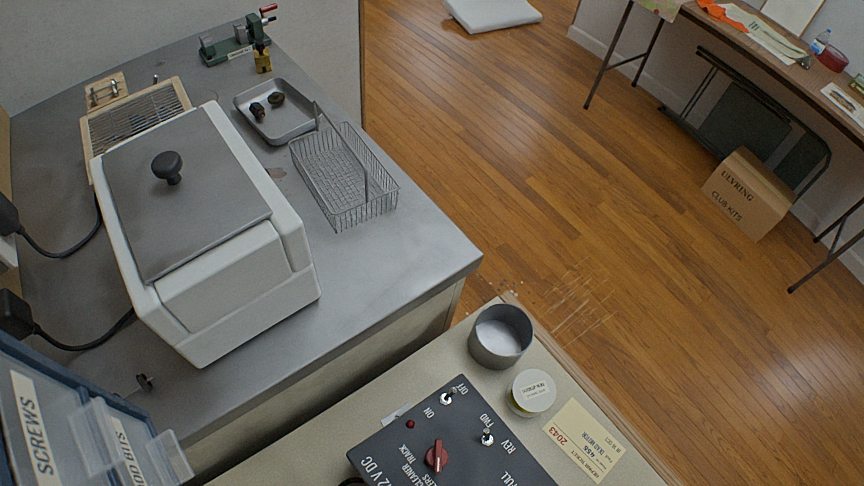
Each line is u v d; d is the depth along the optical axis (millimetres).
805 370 1379
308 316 422
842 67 1278
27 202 467
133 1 616
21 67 554
